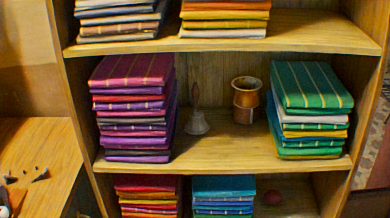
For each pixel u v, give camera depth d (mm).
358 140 837
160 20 727
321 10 936
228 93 1134
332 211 1023
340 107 785
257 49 697
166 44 701
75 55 721
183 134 1031
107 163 925
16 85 1160
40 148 1023
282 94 834
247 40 702
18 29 1029
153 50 710
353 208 1473
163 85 786
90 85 788
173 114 1015
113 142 879
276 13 891
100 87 795
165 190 979
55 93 1175
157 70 818
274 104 996
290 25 795
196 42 700
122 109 830
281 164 894
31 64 1108
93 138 932
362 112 810
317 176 1220
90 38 722
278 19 839
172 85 960
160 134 867
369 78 758
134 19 695
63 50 716
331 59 1040
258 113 1067
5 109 1227
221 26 694
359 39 718
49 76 1134
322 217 1125
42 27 1026
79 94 829
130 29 703
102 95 812
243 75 1093
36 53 1082
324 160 895
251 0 671
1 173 914
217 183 1009
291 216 1169
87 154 882
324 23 818
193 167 902
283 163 896
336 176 1007
